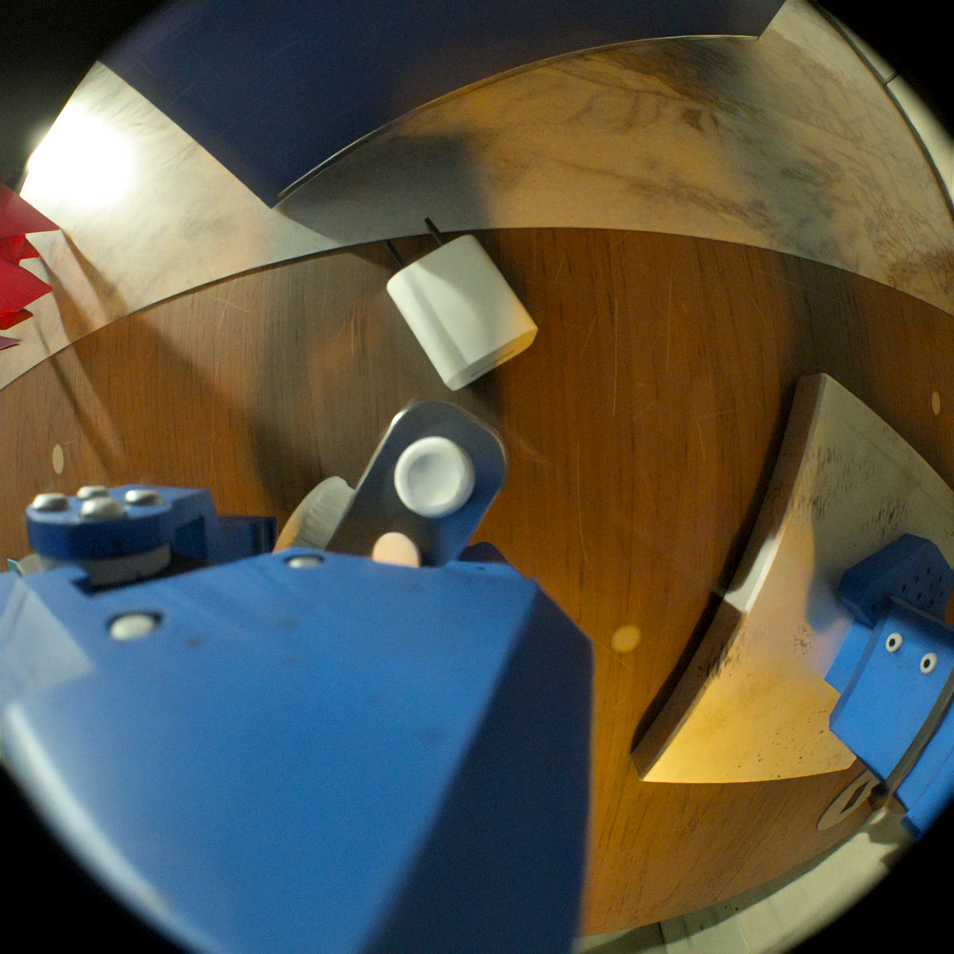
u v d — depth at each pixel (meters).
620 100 0.107
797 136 0.104
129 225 0.115
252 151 0.083
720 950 0.246
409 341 0.120
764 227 0.111
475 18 0.070
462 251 0.091
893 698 0.058
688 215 0.112
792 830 0.141
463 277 0.091
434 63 0.086
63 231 0.114
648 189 0.112
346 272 0.118
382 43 0.068
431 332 0.093
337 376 0.121
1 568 0.139
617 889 0.145
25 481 0.130
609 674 0.128
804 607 0.107
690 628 0.126
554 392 0.120
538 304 0.118
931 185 0.095
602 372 0.119
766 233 0.111
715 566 0.124
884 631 0.072
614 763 0.132
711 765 0.114
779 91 0.100
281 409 0.122
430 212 0.115
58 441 0.127
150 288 0.118
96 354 0.122
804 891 0.185
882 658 0.069
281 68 0.059
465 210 0.114
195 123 0.058
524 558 0.125
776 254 0.112
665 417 0.120
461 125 0.111
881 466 0.102
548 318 0.118
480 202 0.114
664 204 0.112
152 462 0.125
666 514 0.123
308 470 0.124
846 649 0.105
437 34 0.073
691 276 0.115
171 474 0.126
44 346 0.121
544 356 0.119
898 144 0.094
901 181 0.100
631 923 0.153
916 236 0.104
